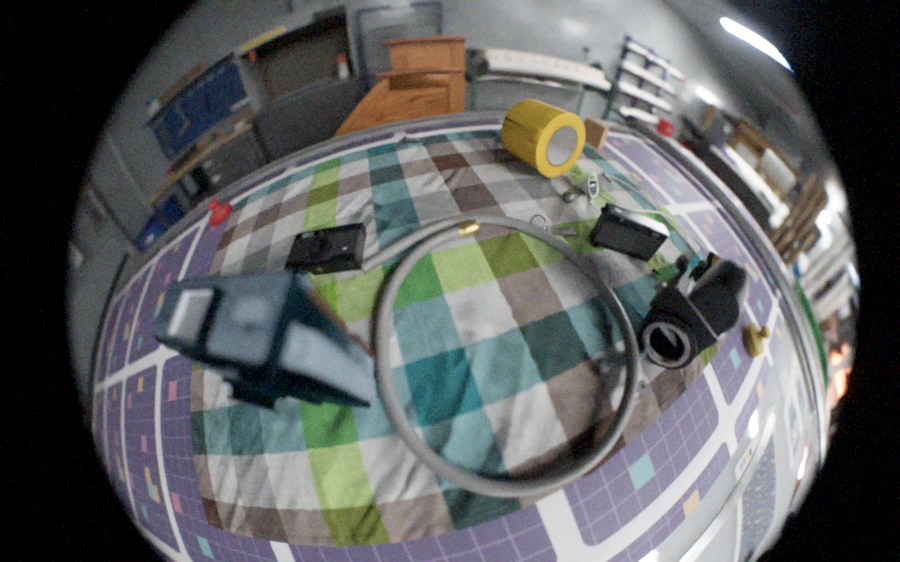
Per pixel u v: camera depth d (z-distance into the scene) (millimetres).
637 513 140
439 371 230
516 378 227
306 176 424
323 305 132
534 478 176
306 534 128
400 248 294
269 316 91
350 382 141
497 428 202
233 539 91
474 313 263
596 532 138
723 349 232
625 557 111
